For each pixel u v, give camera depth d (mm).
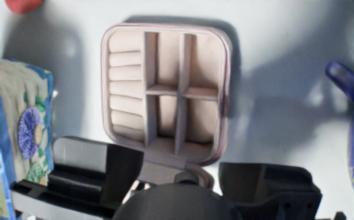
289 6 162
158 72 209
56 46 235
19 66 215
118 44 192
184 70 183
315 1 154
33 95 204
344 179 190
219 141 192
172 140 221
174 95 187
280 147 200
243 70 190
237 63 189
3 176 161
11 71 185
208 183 186
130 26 179
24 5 205
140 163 178
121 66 199
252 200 124
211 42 188
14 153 177
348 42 155
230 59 177
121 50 194
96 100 241
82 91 243
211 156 193
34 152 205
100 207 107
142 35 179
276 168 114
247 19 176
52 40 235
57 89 253
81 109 250
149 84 199
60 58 238
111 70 201
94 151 114
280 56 177
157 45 201
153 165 203
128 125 214
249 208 103
